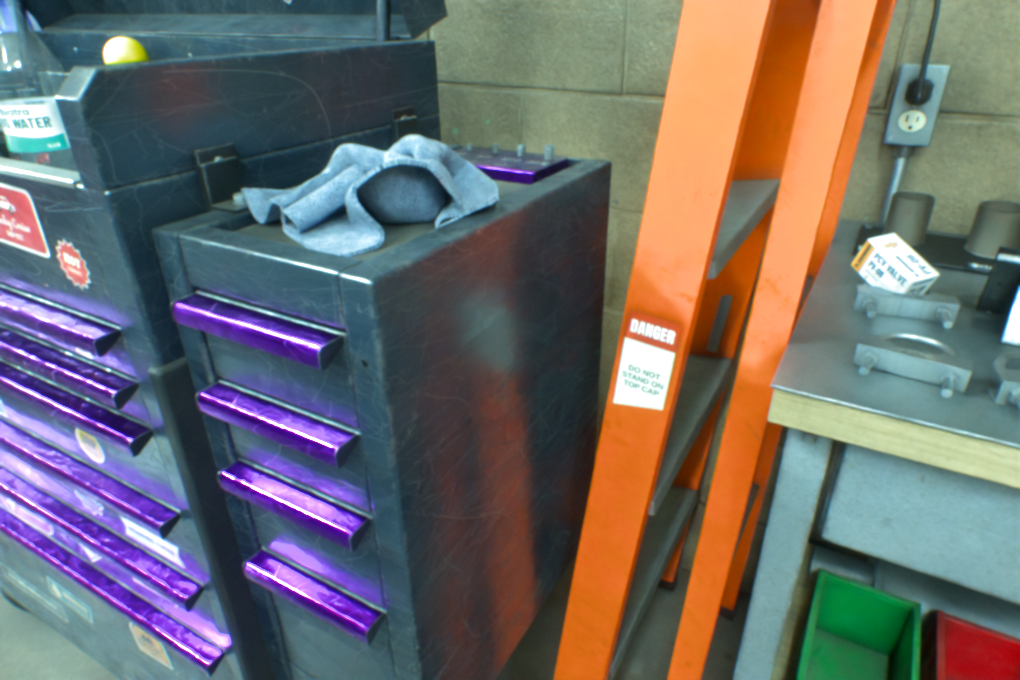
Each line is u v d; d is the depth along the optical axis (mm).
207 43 976
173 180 545
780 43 850
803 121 565
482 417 600
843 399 550
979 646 936
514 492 703
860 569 1067
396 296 449
